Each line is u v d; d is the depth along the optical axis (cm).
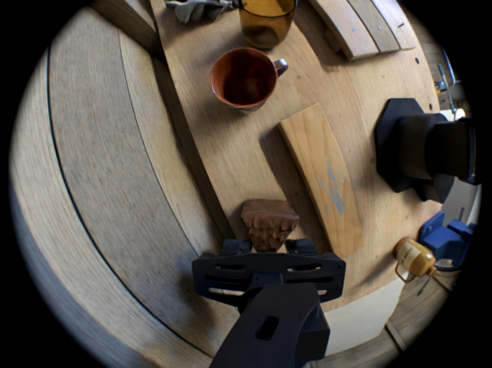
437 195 17.5
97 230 8.6
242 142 23.6
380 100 19.8
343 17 13.8
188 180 28.2
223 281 13.5
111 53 13.0
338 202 21.4
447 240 17.7
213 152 24.3
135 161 15.8
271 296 6.4
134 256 11.2
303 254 13.3
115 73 13.9
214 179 25.3
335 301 31.5
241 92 20.9
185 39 19.8
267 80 17.1
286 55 19.8
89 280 6.2
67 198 6.8
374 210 24.6
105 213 10.0
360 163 22.9
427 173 14.4
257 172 24.5
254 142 23.5
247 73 18.9
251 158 24.1
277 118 22.4
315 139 19.7
